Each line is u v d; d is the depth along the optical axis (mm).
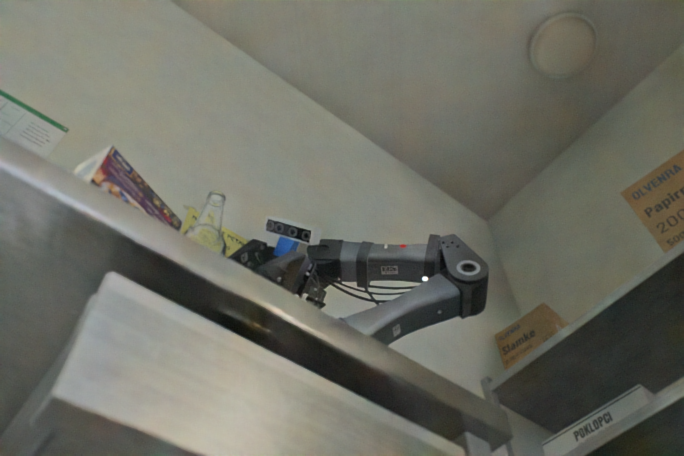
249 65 2689
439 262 1011
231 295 597
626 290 1733
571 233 2712
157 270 578
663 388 1971
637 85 2855
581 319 1814
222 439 495
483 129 2984
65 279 584
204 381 524
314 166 2406
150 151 1771
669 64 2747
